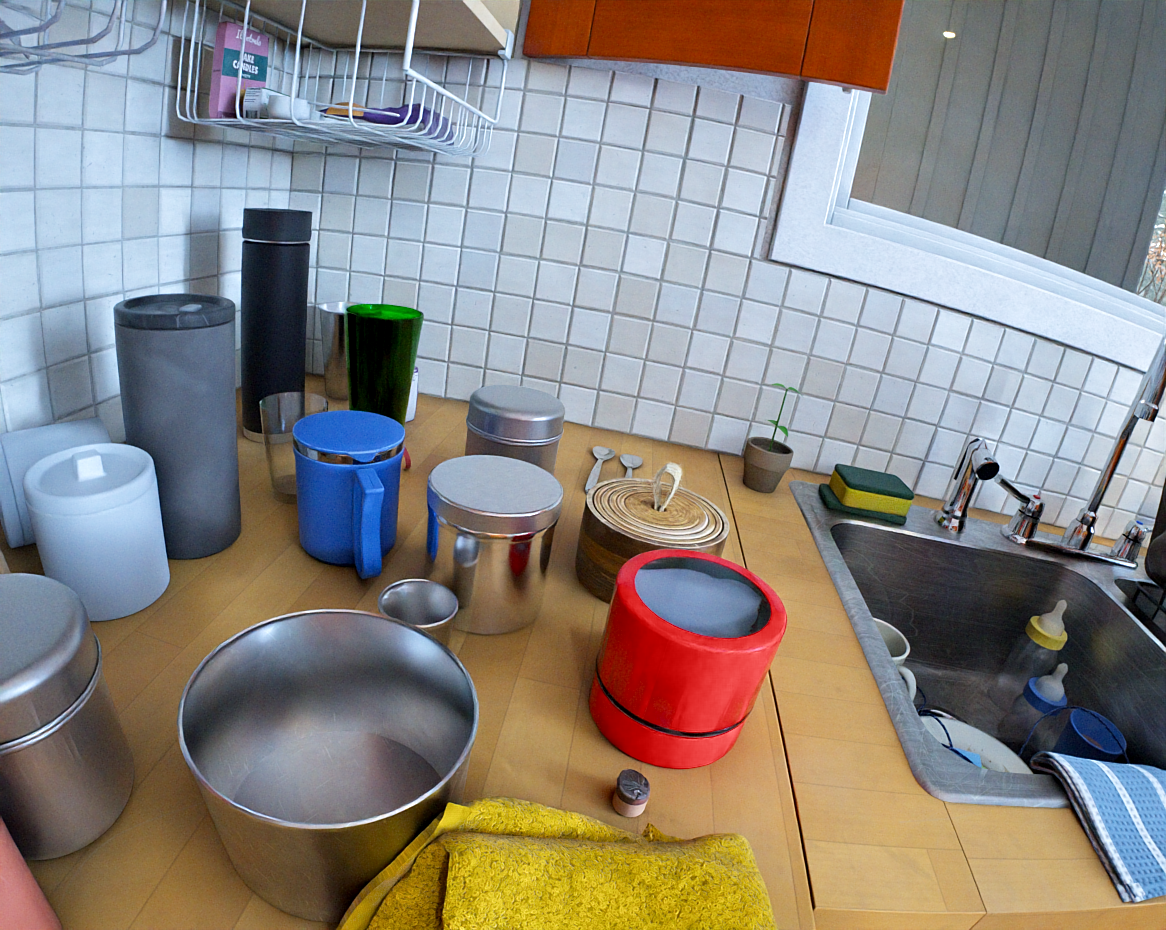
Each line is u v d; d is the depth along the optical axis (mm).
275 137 710
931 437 801
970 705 698
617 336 807
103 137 445
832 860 284
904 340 757
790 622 494
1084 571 678
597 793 312
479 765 317
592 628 449
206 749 232
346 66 689
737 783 330
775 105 668
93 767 209
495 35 596
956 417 784
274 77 664
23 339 421
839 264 725
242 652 260
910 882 272
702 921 216
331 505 437
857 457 826
